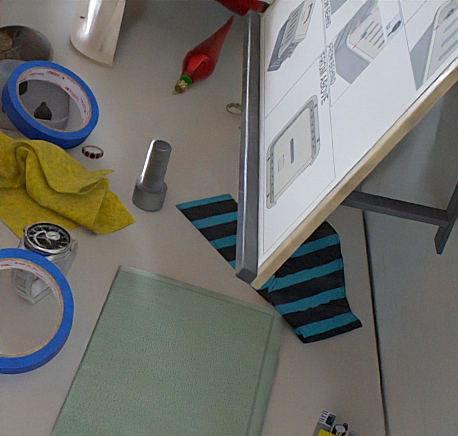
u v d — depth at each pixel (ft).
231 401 3.350
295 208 3.235
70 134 4.160
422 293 3.378
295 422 3.352
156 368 3.402
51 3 5.014
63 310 3.328
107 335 3.482
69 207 3.875
